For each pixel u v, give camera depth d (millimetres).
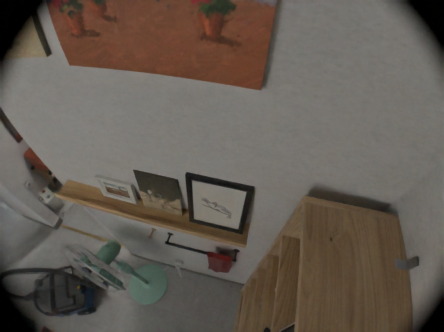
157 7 343
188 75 438
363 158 523
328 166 574
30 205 1903
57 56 480
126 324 1818
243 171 675
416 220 511
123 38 399
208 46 382
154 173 807
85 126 678
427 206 482
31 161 2155
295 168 610
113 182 909
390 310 435
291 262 742
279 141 546
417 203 520
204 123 556
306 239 537
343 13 304
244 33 351
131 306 1913
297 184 664
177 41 386
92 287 1822
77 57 453
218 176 728
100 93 551
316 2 303
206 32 362
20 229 2260
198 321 1876
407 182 546
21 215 2350
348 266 498
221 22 344
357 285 471
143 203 998
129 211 971
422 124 408
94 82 526
